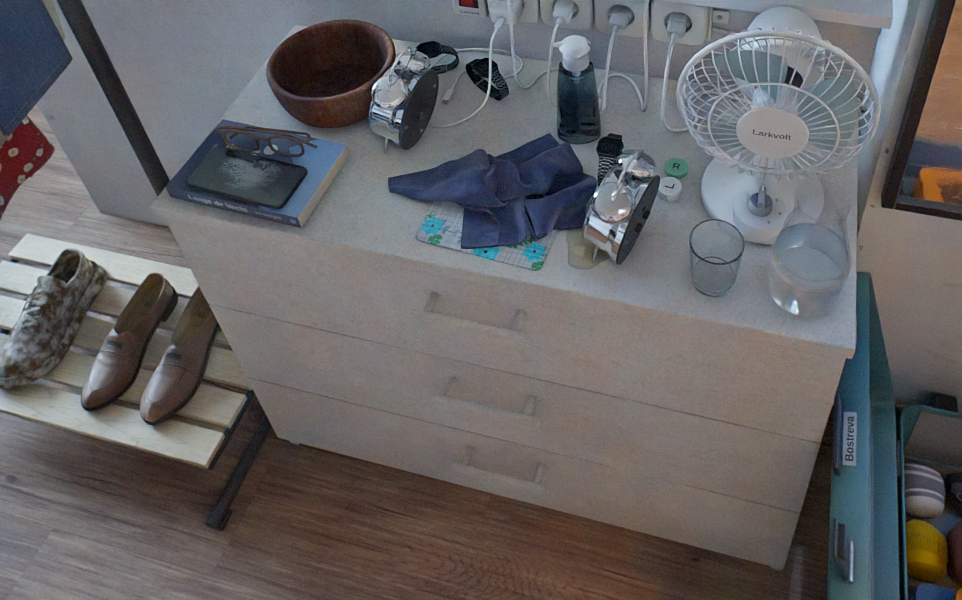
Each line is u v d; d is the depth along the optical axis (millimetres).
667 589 1465
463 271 1103
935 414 1505
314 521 1570
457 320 1125
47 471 1657
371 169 1238
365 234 1150
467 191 1156
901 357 1563
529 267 1097
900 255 1398
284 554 1529
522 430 1352
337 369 1383
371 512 1578
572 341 1152
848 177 1195
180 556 1533
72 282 1709
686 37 1289
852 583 985
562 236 1135
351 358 1347
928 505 1489
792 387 1088
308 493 1608
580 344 1152
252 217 1179
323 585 1489
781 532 1344
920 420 1528
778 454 1199
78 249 1748
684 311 1043
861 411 1141
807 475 1215
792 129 972
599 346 1143
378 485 1614
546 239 1130
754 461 1228
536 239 1127
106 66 1140
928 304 1454
